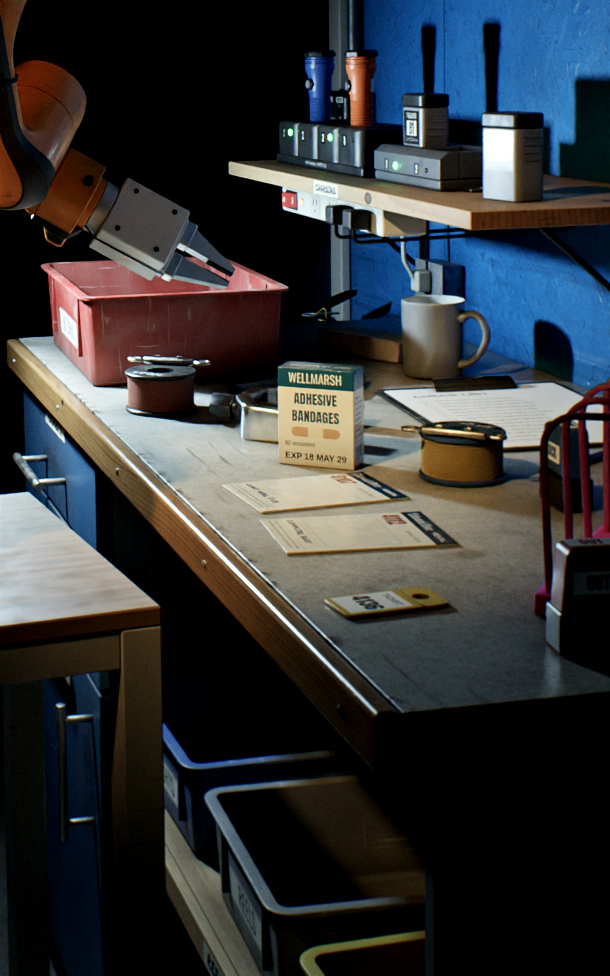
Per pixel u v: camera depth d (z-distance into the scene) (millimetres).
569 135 2045
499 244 2244
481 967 1079
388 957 1376
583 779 1084
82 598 1394
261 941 1482
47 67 1809
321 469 1660
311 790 1676
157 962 1392
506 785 1073
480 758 1064
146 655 1370
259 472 1653
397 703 1066
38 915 1734
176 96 3780
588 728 1077
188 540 1480
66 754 2028
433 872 1070
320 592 1286
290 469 1662
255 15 3495
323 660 1147
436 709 1056
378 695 1081
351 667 1131
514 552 1376
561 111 2062
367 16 2677
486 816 1072
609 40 1944
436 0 2414
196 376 2102
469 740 1062
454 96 2366
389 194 1866
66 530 1592
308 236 3221
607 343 1973
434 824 1067
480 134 2288
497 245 2250
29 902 1730
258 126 3502
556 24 2067
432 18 2430
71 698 2161
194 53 3726
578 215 1681
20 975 1733
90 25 4512
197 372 2102
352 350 2259
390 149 2025
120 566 1976
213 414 1864
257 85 3499
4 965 2477
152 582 1986
